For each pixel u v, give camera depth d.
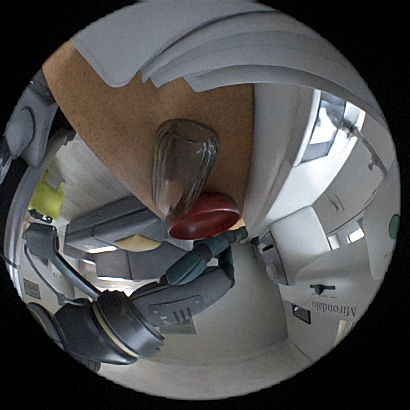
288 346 0.435
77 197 1.065
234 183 0.244
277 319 0.902
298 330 0.481
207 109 0.119
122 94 0.082
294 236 0.200
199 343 0.933
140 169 0.168
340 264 0.065
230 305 1.220
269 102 0.081
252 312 1.086
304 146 0.072
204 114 0.124
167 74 0.059
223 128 0.143
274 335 0.745
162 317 0.060
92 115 0.085
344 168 0.265
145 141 0.135
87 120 0.086
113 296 0.056
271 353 0.477
